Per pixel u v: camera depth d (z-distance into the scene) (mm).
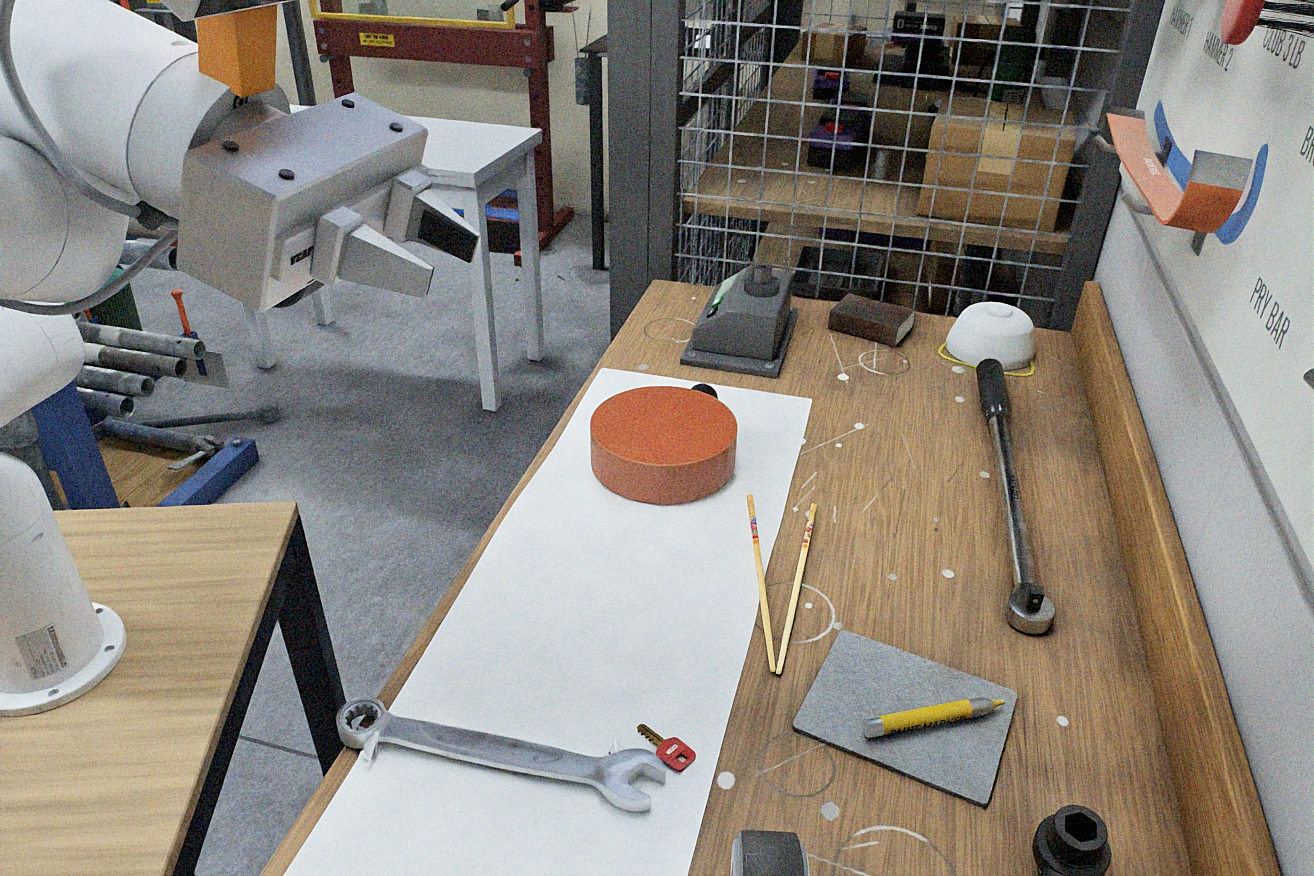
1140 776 703
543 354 3161
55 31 388
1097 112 1473
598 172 3557
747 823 668
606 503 979
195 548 917
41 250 415
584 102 3501
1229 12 584
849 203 1474
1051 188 1344
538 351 3120
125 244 1803
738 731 736
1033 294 1826
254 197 356
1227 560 714
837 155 1601
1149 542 844
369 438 2734
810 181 1561
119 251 467
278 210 358
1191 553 791
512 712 747
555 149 4188
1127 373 1068
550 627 827
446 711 747
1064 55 1783
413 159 448
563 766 691
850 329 1306
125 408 2088
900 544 931
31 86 390
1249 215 723
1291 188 652
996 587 880
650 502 974
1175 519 843
